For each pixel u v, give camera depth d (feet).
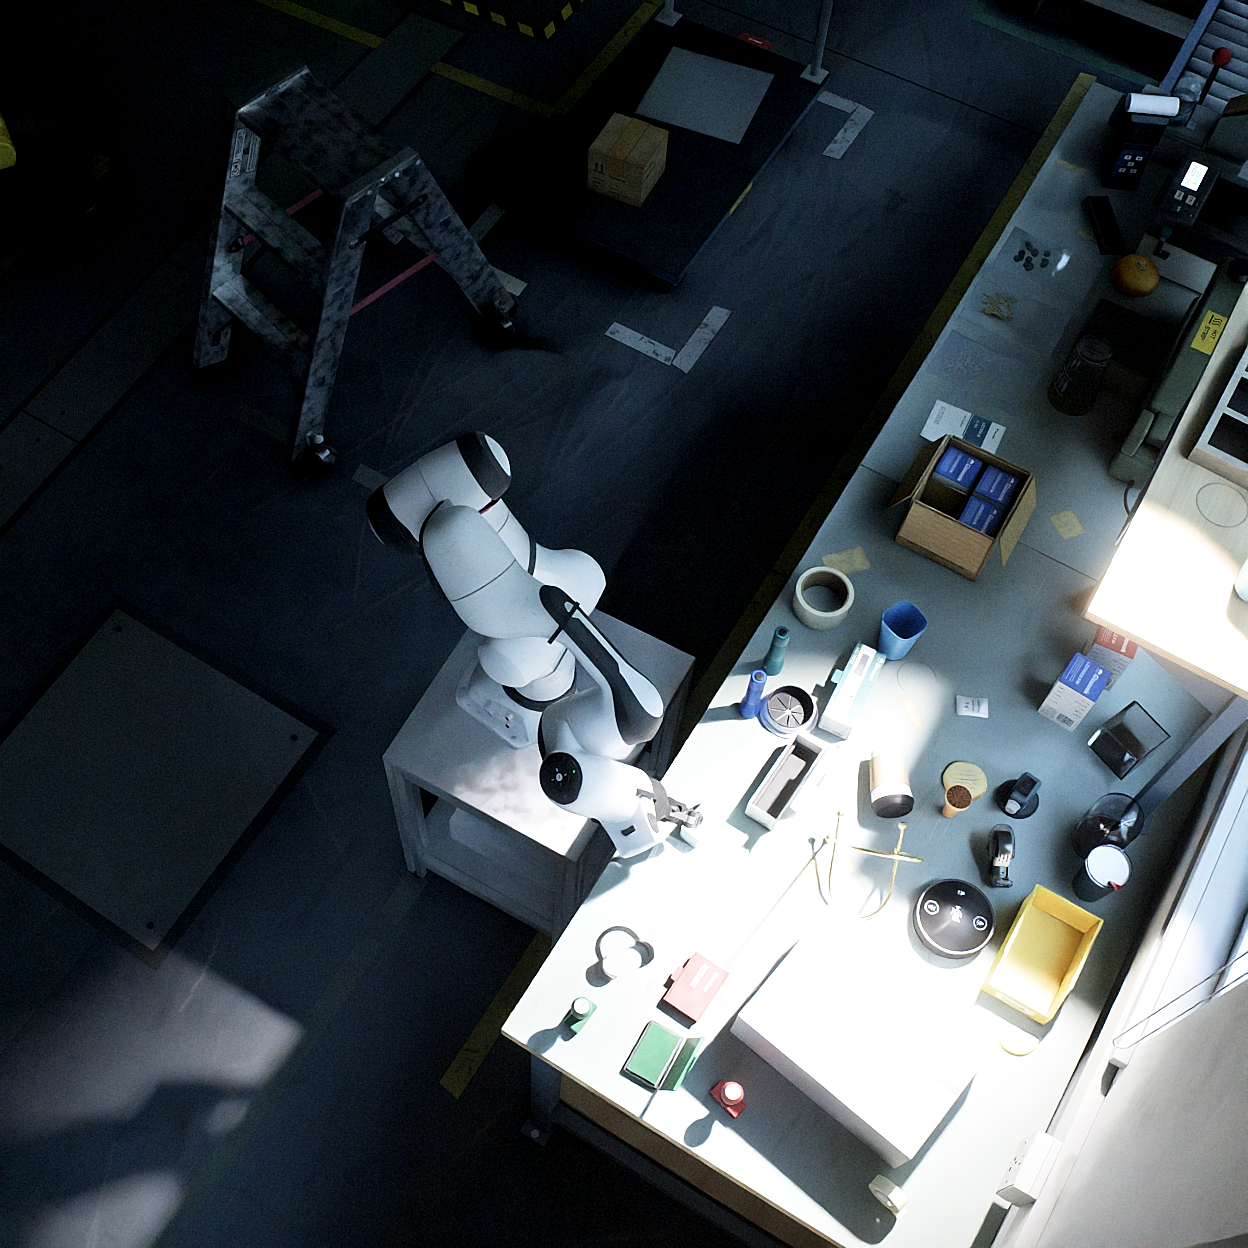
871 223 13.046
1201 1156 4.716
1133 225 9.487
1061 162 9.789
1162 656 6.369
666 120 12.899
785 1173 6.757
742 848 7.555
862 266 12.804
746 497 11.690
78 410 12.478
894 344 12.364
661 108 12.977
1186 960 6.472
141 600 11.527
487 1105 9.507
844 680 7.815
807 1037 6.737
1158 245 9.042
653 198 12.444
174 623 11.409
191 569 11.642
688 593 11.293
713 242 13.024
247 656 11.233
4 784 10.809
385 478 11.964
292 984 9.972
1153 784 7.089
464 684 8.689
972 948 7.132
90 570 11.689
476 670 8.524
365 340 12.681
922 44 14.177
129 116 14.243
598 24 14.532
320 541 11.704
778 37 14.314
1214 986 6.406
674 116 12.919
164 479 12.081
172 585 11.579
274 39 14.680
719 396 12.189
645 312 12.669
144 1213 9.276
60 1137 9.539
